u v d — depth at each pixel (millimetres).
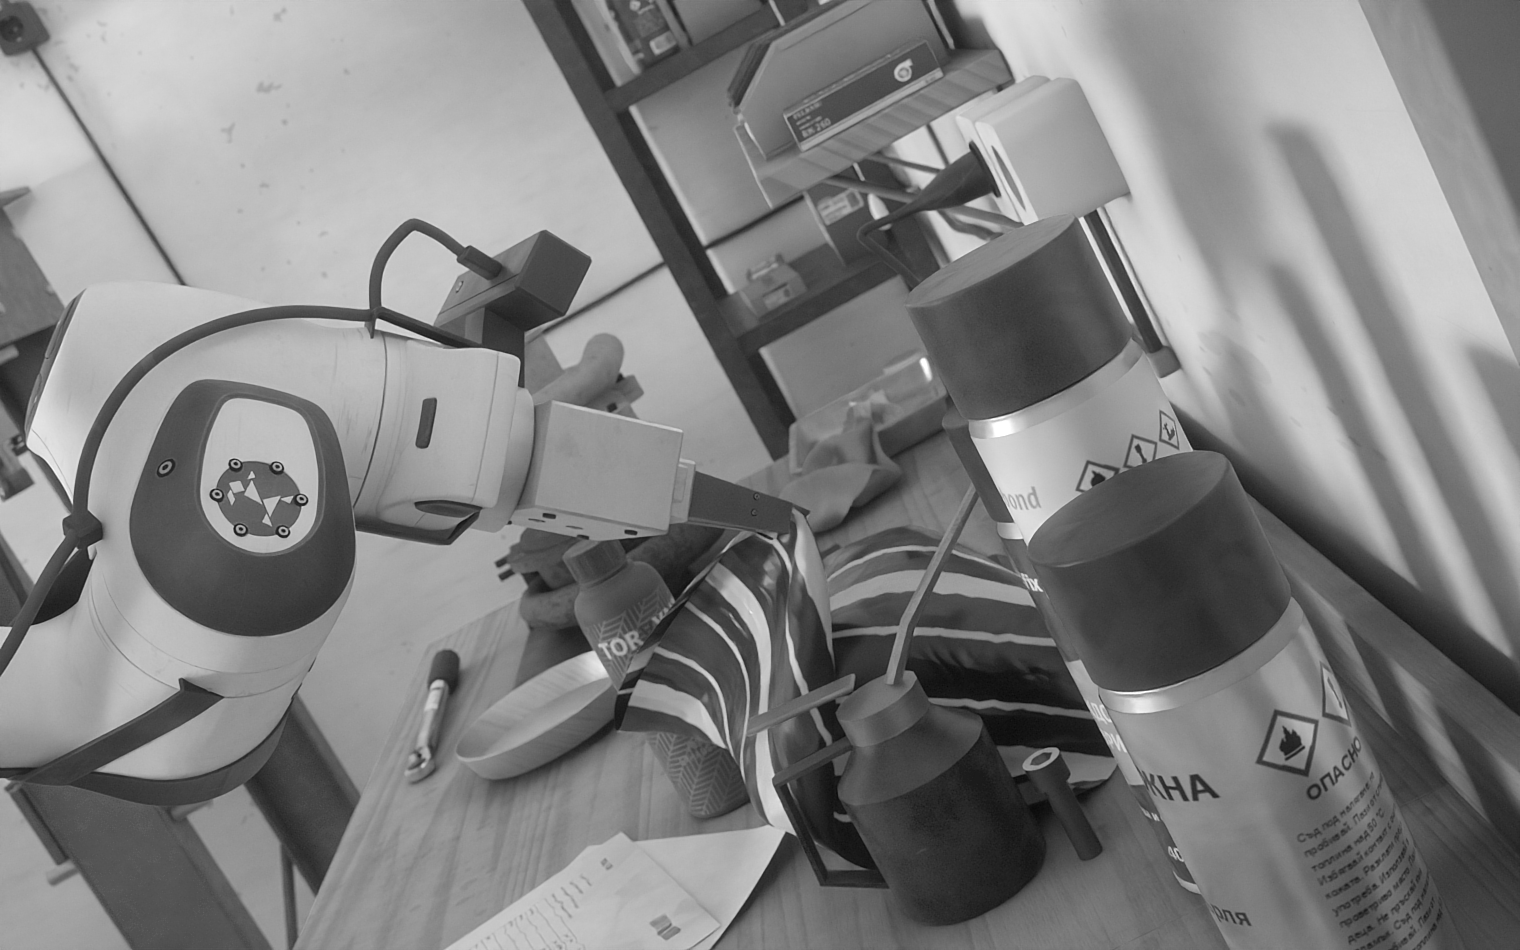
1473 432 613
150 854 2546
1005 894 862
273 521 717
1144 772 567
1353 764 554
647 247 3097
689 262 2500
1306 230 686
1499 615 699
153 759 773
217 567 702
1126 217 1037
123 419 737
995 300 612
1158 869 822
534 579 1673
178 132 3033
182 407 737
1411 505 744
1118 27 815
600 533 882
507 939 1117
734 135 2932
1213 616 533
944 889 860
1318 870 551
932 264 2510
